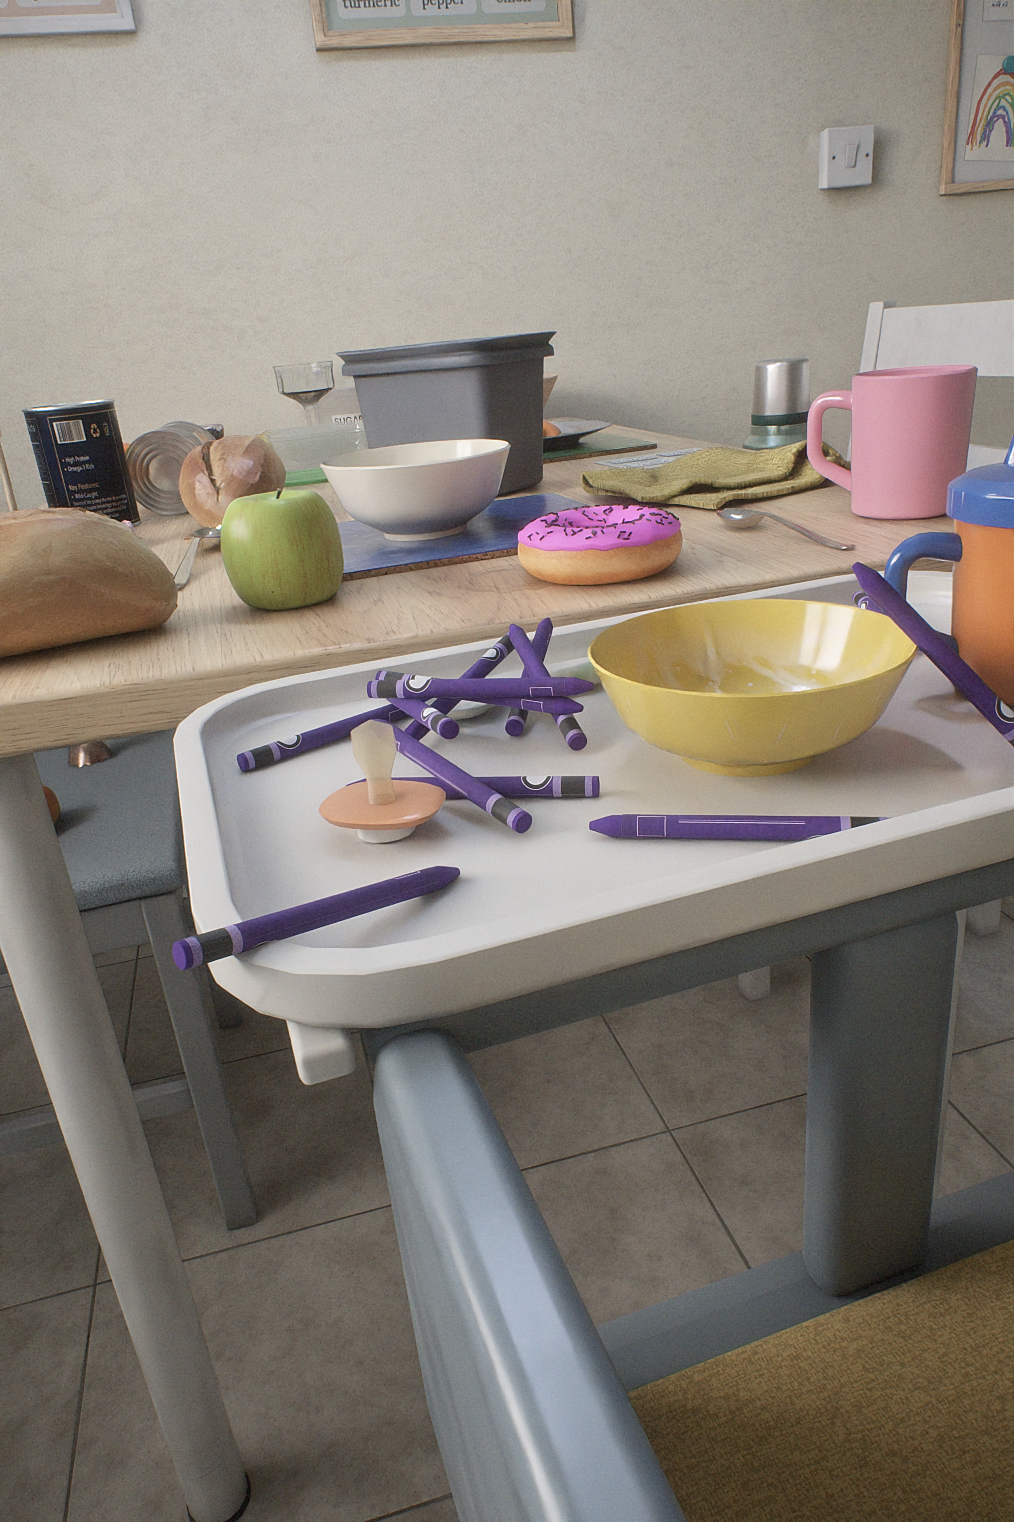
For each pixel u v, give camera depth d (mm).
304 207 1533
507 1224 222
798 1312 396
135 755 1256
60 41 1390
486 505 790
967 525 421
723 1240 1083
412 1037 284
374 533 837
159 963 1013
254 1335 1030
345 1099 1338
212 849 346
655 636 448
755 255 1724
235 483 906
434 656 529
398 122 1524
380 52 1486
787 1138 1205
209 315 1553
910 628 373
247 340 1578
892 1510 321
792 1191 1134
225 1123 1100
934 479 708
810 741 360
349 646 564
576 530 623
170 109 1448
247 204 1513
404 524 769
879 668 408
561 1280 210
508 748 442
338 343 1612
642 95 1593
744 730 356
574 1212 1135
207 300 1545
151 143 1457
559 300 1671
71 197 1456
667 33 1570
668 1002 1462
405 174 1550
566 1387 188
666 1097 1287
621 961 295
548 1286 208
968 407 699
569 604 598
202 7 1415
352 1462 905
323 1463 906
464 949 277
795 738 358
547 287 1659
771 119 1652
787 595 583
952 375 681
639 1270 1058
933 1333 374
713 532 747
